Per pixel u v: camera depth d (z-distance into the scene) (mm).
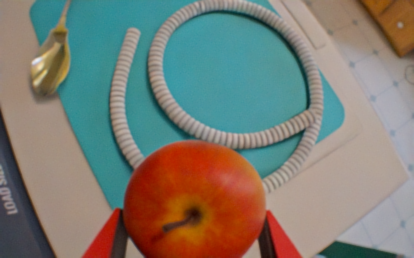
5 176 281
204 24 366
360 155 376
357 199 360
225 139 315
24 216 279
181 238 106
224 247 107
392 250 1263
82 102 324
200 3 354
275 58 366
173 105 317
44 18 345
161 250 106
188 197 108
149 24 358
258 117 343
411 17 1263
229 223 107
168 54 350
